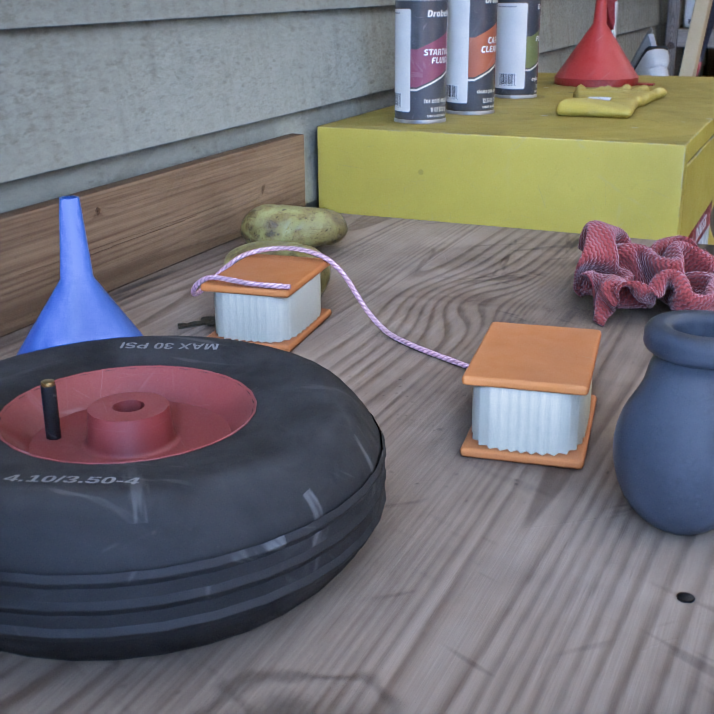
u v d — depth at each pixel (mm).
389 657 431
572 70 1772
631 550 510
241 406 518
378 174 1296
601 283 862
